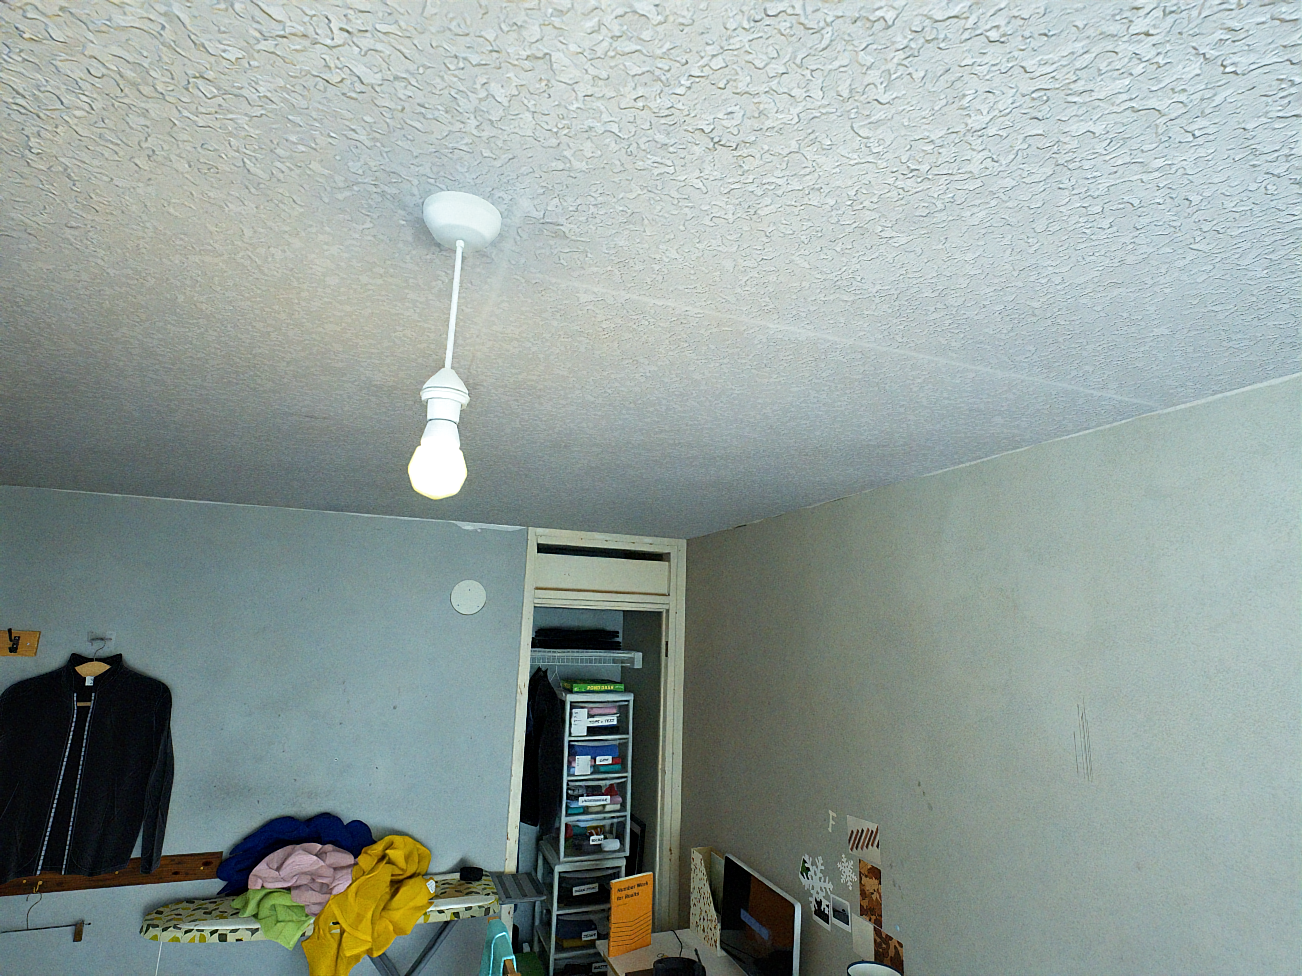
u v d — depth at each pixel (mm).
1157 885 1295
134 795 2468
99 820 2373
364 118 646
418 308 1033
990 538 1739
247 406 1536
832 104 612
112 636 2618
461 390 736
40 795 2365
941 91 594
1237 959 1167
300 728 2785
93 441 1891
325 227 827
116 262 924
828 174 705
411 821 2866
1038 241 811
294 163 713
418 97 618
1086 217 763
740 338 1104
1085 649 1475
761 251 850
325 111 639
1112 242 809
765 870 2538
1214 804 1222
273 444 1864
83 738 2428
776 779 2532
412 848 2663
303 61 582
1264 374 1184
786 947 2163
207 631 2733
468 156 694
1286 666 1146
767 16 526
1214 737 1233
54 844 2386
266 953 2612
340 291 987
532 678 3676
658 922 3166
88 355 1261
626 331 1090
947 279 903
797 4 516
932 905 1792
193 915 2346
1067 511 1548
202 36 560
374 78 598
